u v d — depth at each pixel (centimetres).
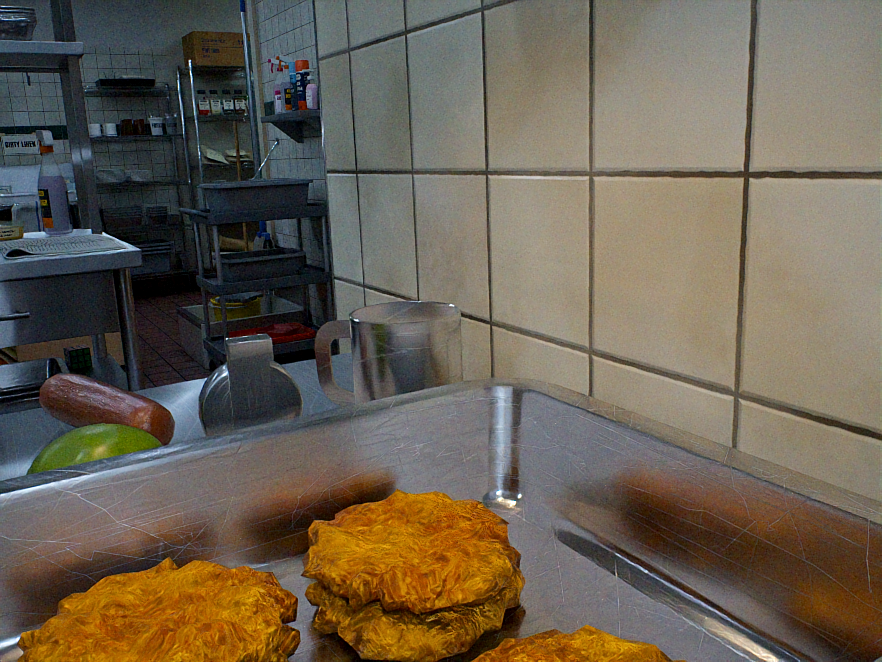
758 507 28.5
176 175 660.8
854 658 25.4
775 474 28.5
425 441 38.9
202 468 33.5
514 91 50.8
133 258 170.0
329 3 72.8
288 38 410.3
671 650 28.5
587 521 36.2
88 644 25.2
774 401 37.2
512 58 50.5
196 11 649.9
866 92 31.3
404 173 65.2
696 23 37.8
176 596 28.3
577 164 46.7
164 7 637.1
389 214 68.7
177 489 33.0
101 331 174.2
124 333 179.1
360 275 75.9
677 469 31.7
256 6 444.3
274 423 36.2
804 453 36.2
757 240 36.7
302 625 31.0
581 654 26.4
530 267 52.2
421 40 59.8
